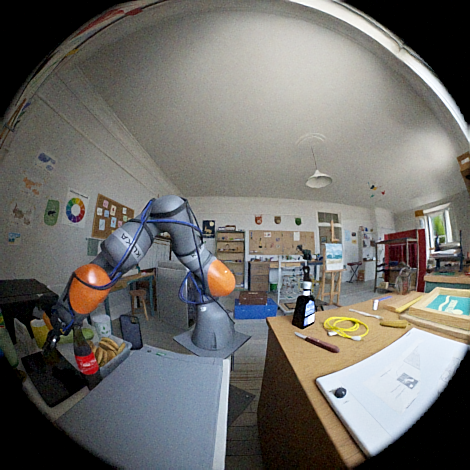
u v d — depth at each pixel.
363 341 0.277
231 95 1.261
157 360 0.300
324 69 0.688
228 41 0.559
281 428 0.189
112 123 1.289
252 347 1.435
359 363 0.186
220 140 2.125
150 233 0.464
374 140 1.416
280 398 0.282
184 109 1.435
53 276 0.761
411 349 0.119
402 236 2.315
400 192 2.654
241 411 0.555
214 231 4.742
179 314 1.806
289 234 4.688
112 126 1.326
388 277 2.693
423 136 0.666
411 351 0.113
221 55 0.723
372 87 0.605
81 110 0.726
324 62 0.602
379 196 3.334
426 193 2.005
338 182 3.118
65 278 0.924
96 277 0.288
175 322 1.820
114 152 1.587
